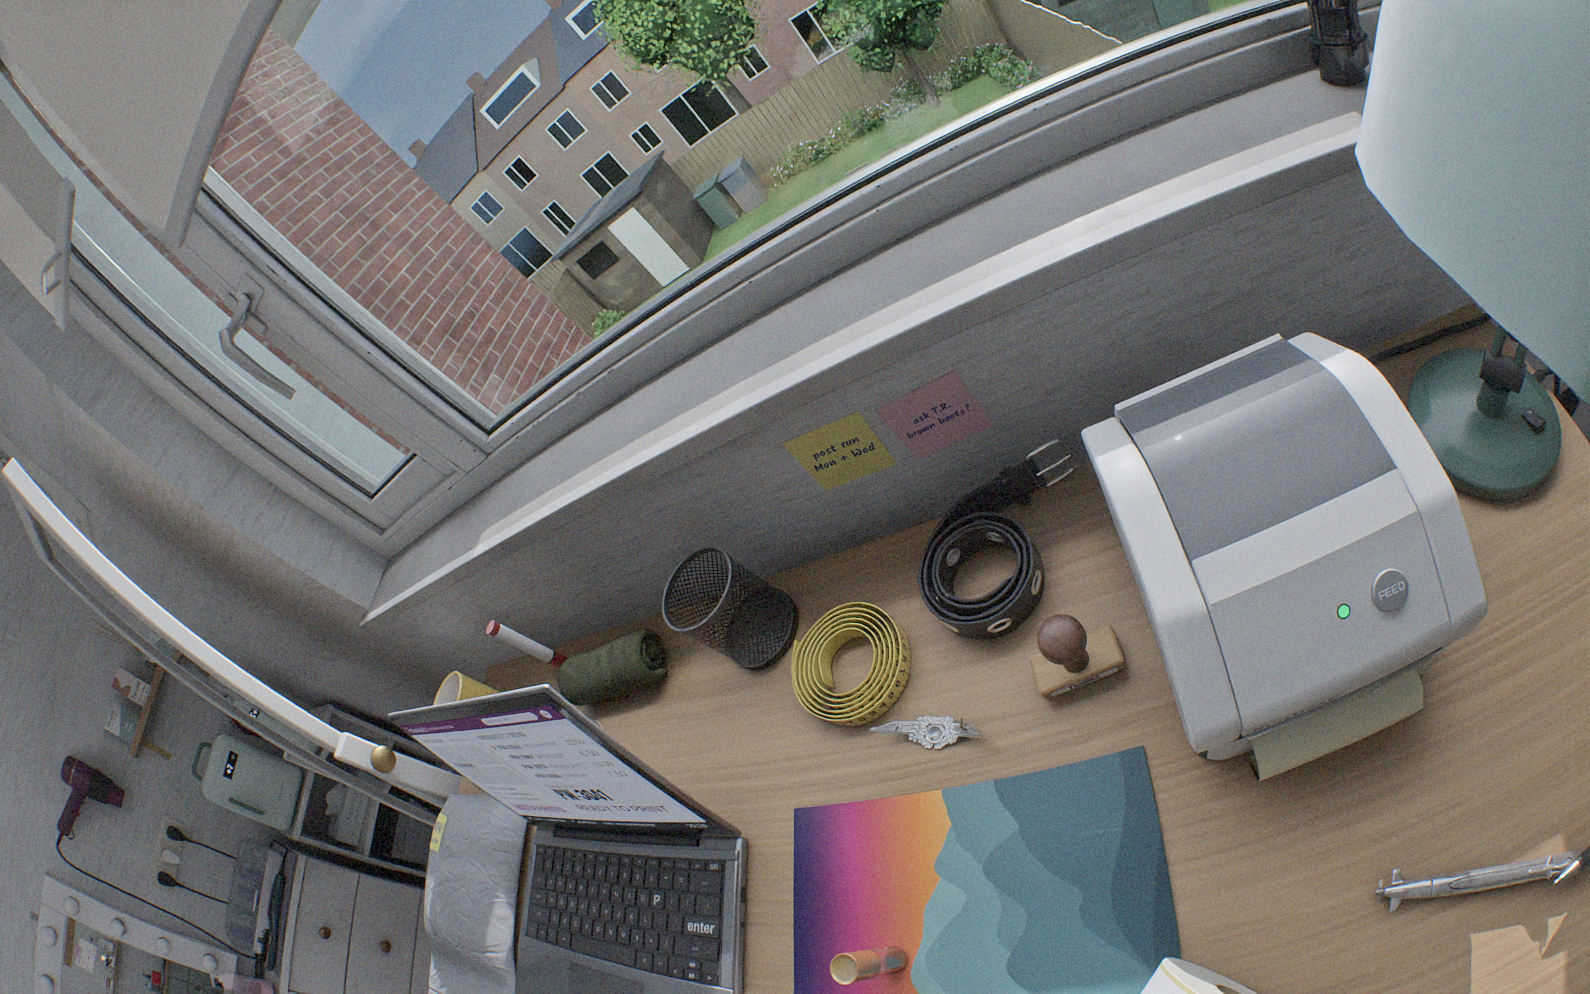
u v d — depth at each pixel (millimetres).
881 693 435
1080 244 346
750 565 666
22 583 574
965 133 420
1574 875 117
